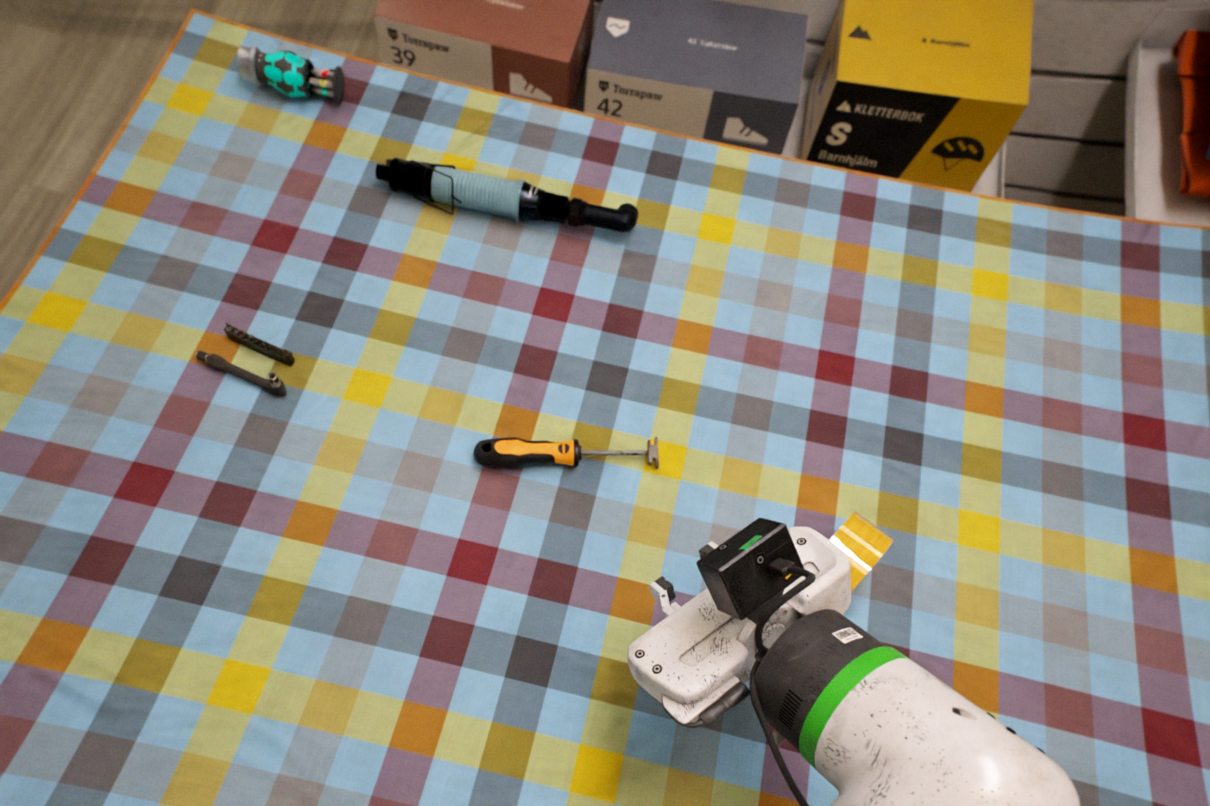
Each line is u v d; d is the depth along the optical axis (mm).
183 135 1071
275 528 856
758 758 789
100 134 2059
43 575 822
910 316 1027
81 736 762
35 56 2134
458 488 889
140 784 748
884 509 912
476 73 1328
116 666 789
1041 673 844
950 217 1099
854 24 1258
